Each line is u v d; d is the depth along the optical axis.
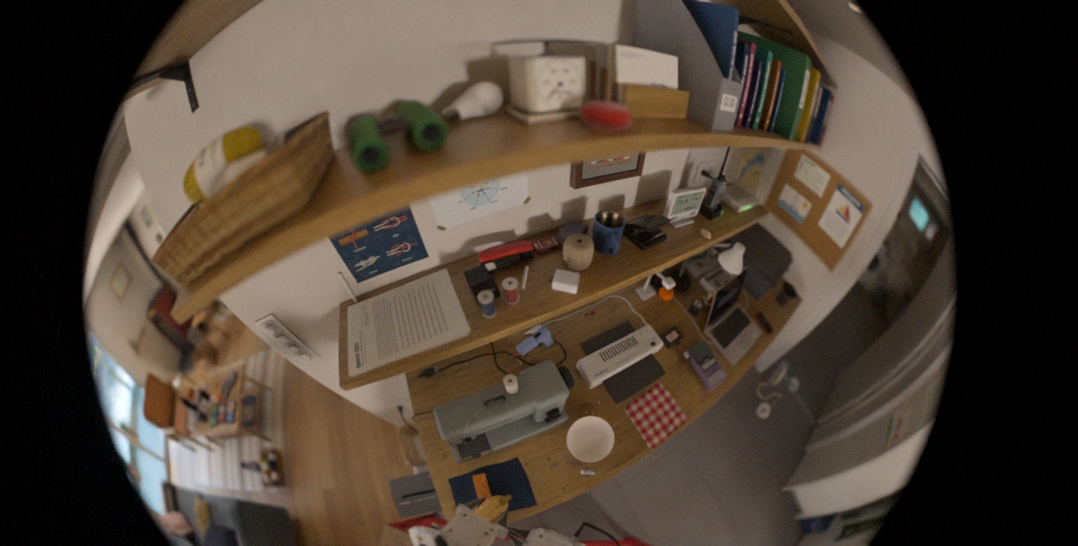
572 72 0.307
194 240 0.154
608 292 0.635
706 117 0.369
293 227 0.218
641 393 0.886
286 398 1.556
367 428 1.471
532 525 1.079
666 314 1.103
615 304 1.163
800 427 1.074
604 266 0.667
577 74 0.312
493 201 0.634
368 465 1.297
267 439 1.237
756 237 1.152
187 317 0.173
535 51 0.405
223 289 0.197
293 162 0.198
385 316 0.598
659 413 0.823
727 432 1.260
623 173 0.698
